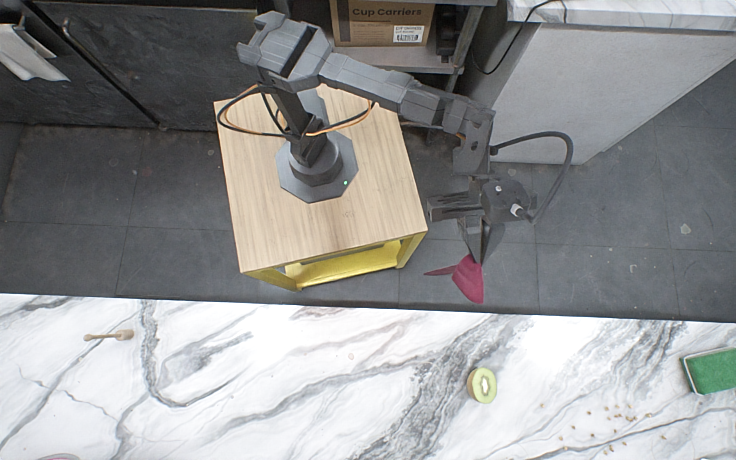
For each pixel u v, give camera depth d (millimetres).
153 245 1665
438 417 685
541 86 1203
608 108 1309
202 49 1162
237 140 1006
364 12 1098
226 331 713
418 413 686
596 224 1713
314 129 833
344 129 1017
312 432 677
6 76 1337
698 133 1819
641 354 714
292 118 745
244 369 698
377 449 672
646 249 1691
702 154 1796
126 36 1120
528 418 686
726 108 1851
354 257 1515
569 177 1761
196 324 715
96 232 1675
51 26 1102
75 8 1023
